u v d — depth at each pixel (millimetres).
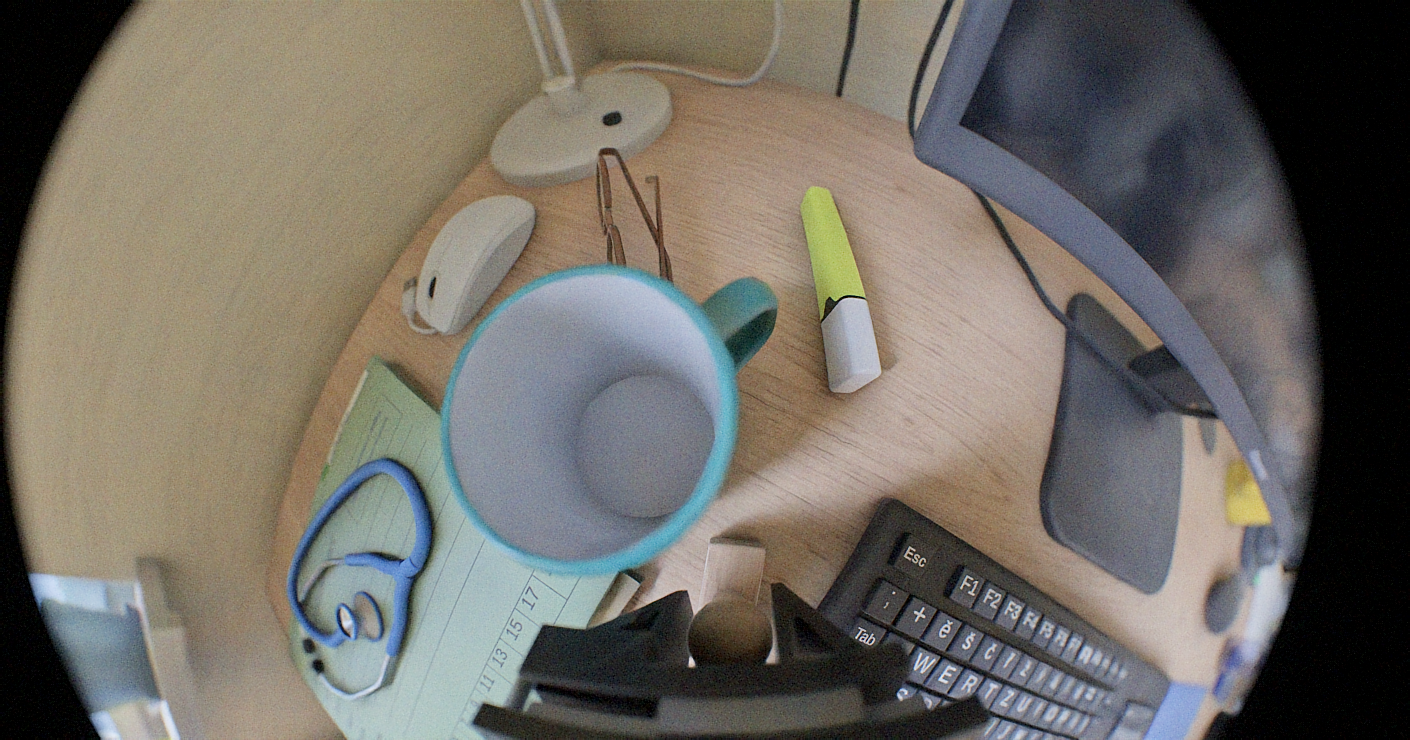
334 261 208
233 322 140
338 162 165
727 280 183
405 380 192
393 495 162
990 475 131
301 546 156
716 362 75
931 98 59
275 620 218
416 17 133
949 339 153
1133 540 80
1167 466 79
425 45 158
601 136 212
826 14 166
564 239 210
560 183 227
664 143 224
